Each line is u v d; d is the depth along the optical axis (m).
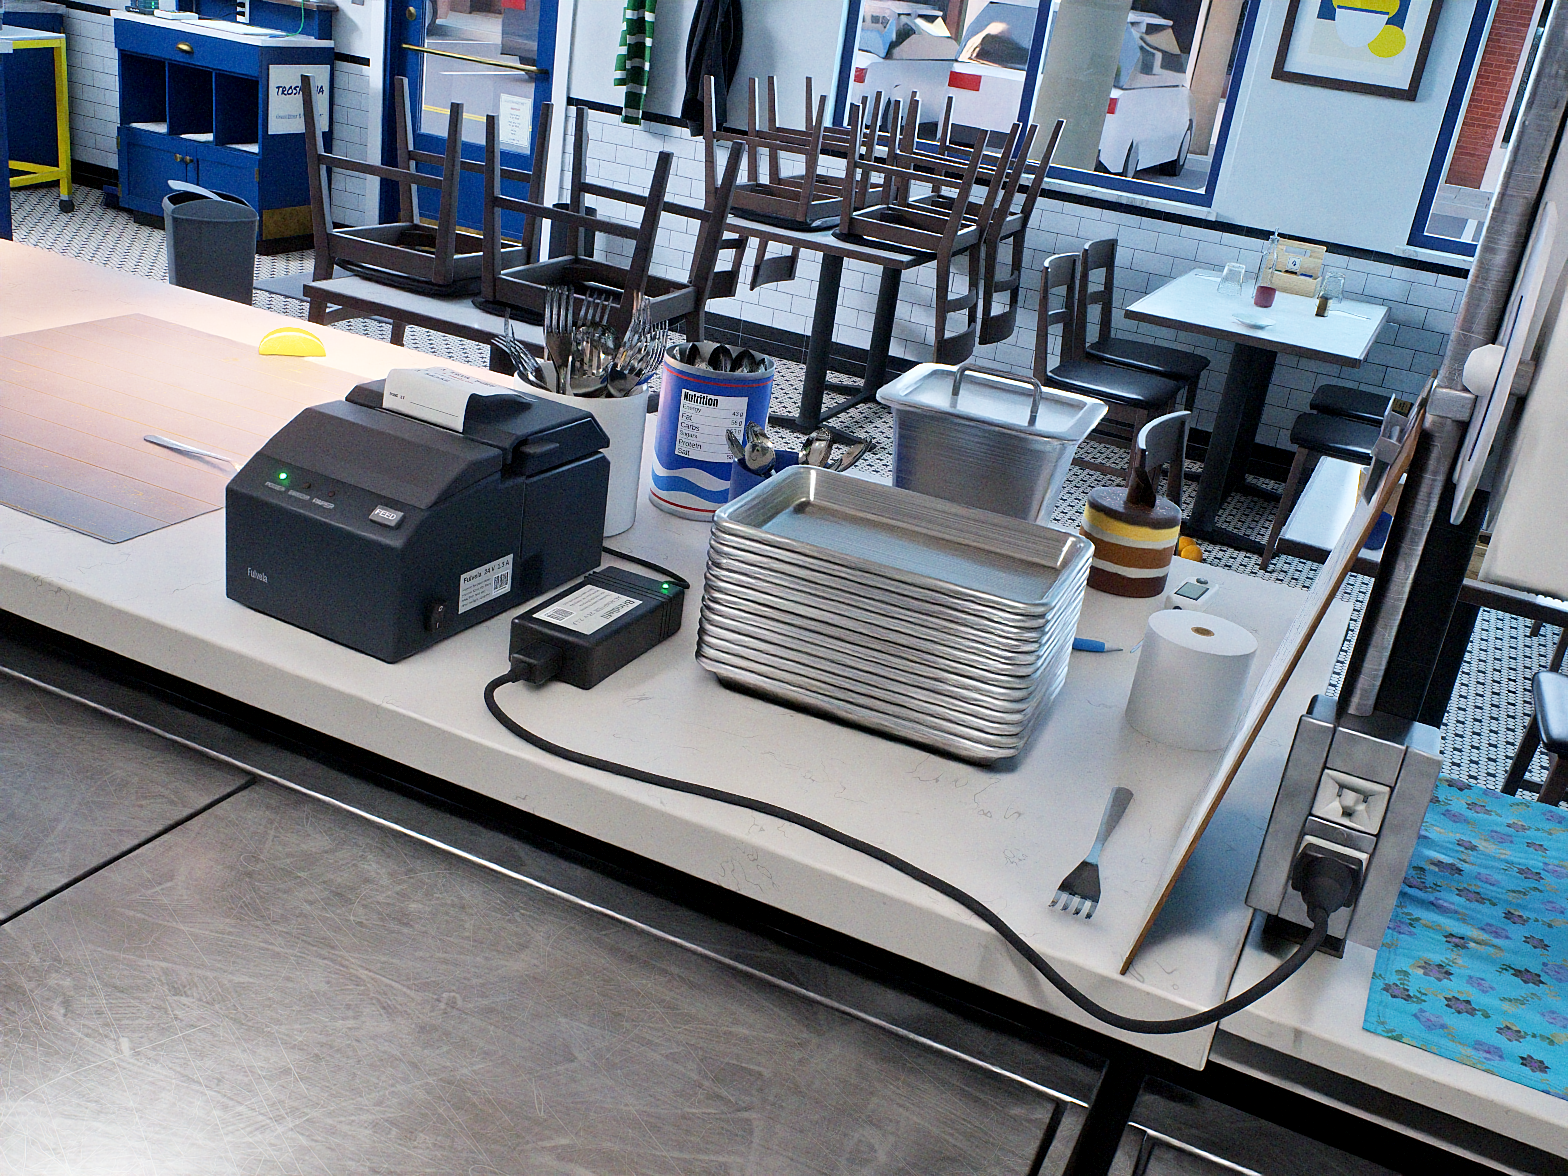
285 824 0.999
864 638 1.013
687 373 1.349
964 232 5.243
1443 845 0.992
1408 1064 0.775
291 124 7.068
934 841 0.932
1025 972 0.852
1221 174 5.716
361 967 0.876
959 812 0.968
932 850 0.922
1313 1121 0.937
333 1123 0.763
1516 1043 0.802
